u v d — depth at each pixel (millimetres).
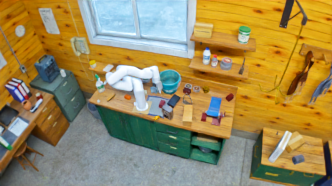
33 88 2644
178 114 2059
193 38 1733
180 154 2505
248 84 2121
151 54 2278
